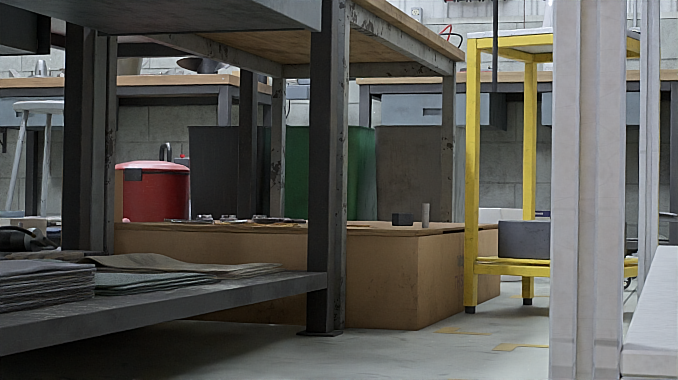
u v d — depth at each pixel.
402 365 2.166
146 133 6.633
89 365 2.097
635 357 0.534
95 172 2.880
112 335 2.567
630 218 5.875
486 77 5.470
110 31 2.669
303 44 3.622
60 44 4.090
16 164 4.582
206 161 4.314
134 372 2.022
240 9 2.339
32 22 3.061
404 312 2.769
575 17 0.543
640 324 0.653
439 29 6.164
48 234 3.801
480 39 3.202
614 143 0.538
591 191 0.547
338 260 2.757
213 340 2.509
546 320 3.055
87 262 2.457
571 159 0.543
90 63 2.839
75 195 2.806
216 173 4.304
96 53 2.877
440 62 3.779
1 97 6.116
